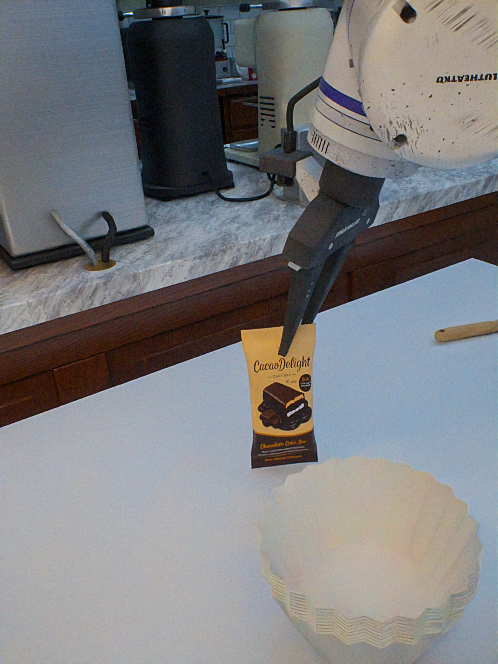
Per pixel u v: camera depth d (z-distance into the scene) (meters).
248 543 0.604
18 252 0.938
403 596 0.508
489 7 0.278
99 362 0.960
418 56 0.292
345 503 0.556
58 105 0.895
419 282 1.140
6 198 0.902
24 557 0.607
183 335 1.040
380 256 1.212
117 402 0.846
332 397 0.822
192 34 1.155
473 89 0.300
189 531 0.623
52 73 0.875
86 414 0.824
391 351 0.920
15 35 0.834
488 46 0.288
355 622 0.411
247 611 0.535
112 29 0.897
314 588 0.520
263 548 0.471
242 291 1.060
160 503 0.663
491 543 0.584
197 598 0.551
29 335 0.870
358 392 0.828
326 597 0.512
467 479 0.664
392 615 0.492
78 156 0.936
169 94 1.184
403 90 0.302
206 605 0.544
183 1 3.704
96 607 0.549
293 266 0.512
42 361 0.908
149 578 0.574
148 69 1.171
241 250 1.009
